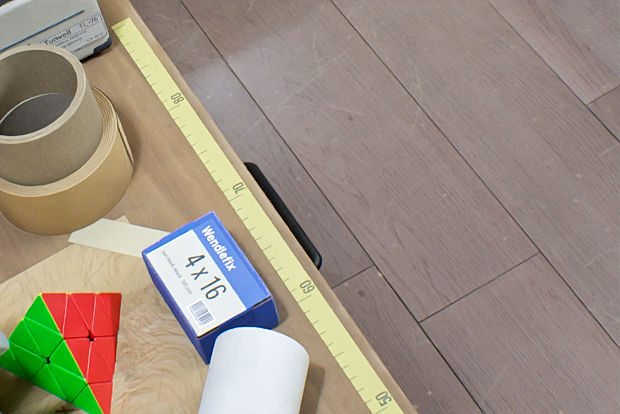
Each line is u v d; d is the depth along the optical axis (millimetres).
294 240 1028
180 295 975
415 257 2006
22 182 1049
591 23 2189
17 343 988
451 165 2088
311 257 1123
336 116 2191
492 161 2075
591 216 1979
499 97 2143
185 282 981
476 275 1965
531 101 2125
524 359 1868
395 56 2238
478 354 1889
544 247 1966
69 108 1022
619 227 1957
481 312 1928
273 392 895
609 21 2184
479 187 2053
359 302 1983
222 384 902
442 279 1974
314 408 942
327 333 974
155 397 973
